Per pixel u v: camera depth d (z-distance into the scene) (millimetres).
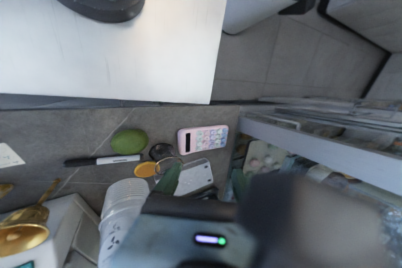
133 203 264
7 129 200
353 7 1301
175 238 72
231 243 73
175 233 75
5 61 200
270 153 618
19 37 196
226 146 441
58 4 199
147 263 61
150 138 309
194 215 89
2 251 159
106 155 281
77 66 236
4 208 241
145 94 305
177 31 280
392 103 1214
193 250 67
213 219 88
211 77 359
